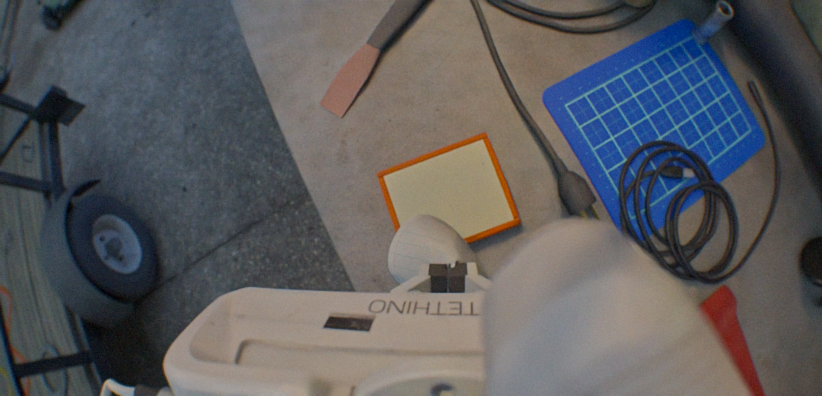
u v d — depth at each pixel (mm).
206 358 104
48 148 980
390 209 342
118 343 1237
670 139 328
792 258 291
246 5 417
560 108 346
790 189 301
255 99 1272
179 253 1239
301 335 125
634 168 330
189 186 1267
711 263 309
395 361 115
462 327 127
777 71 277
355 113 375
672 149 319
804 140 283
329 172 371
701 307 296
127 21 1466
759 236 298
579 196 308
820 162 263
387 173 347
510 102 356
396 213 342
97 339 900
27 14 1765
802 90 254
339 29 392
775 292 291
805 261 275
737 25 300
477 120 358
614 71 344
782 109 312
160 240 1258
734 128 318
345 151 371
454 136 359
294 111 385
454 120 361
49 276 802
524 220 341
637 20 350
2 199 971
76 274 814
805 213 294
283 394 85
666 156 326
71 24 1578
